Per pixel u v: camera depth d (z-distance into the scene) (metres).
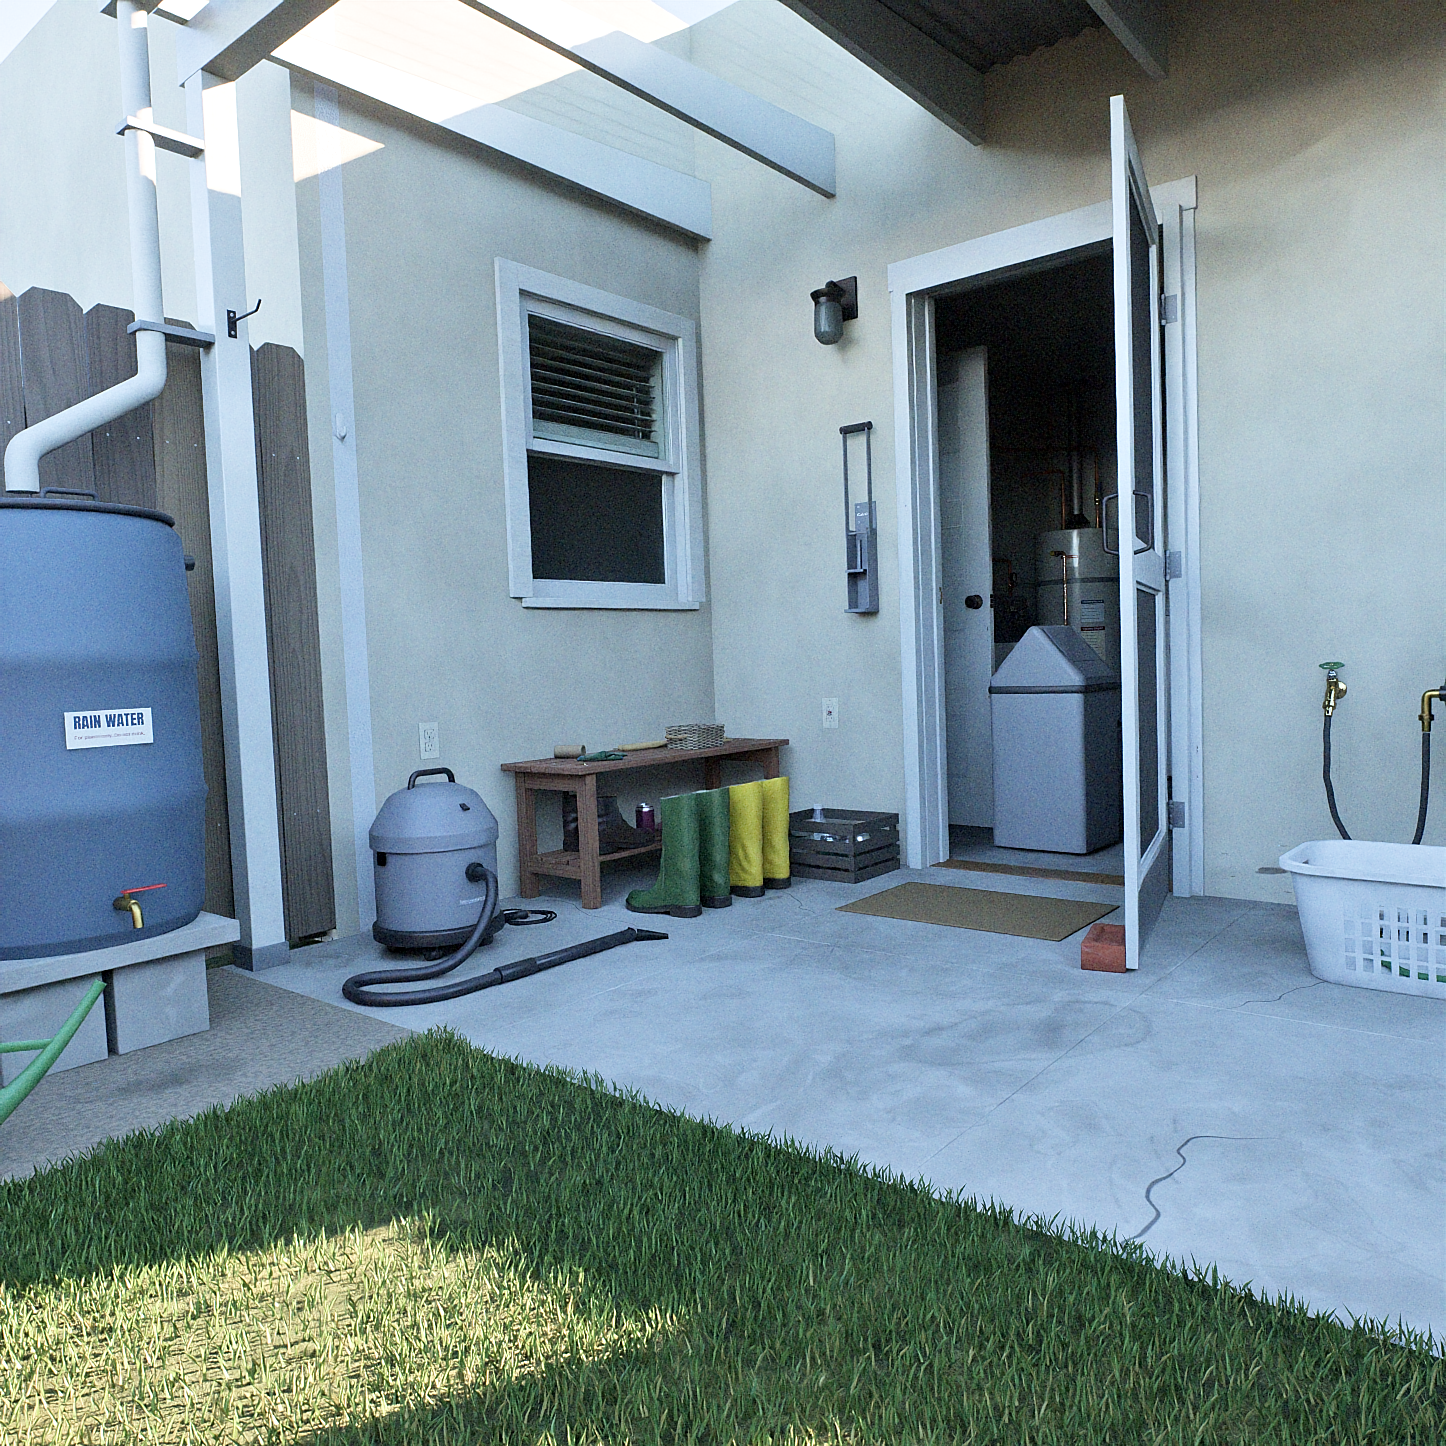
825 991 2.490
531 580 3.680
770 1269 1.363
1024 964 2.642
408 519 3.330
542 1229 1.483
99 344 2.644
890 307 3.829
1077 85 3.360
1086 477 6.988
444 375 3.427
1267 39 3.017
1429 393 2.835
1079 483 6.706
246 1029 2.369
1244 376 3.117
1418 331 2.841
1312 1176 1.545
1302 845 2.607
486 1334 1.241
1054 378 6.601
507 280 3.590
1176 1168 1.586
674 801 3.230
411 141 3.325
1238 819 3.209
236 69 2.714
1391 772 2.950
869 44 3.009
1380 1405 1.068
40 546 2.059
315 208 3.081
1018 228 3.493
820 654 4.119
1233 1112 1.767
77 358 2.606
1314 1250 1.358
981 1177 1.583
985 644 4.574
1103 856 3.949
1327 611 3.023
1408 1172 1.544
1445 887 2.215
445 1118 1.812
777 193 4.100
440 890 2.835
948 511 4.646
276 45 2.618
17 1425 1.117
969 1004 2.360
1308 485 3.032
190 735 2.328
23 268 4.342
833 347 3.990
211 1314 1.309
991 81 3.536
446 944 2.834
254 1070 2.120
